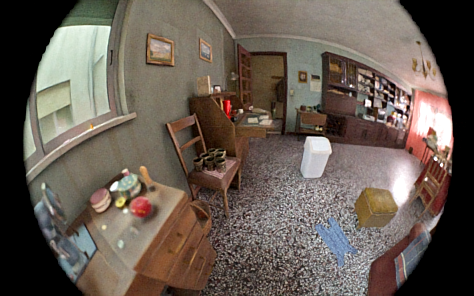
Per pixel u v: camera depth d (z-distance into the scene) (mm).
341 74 1875
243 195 1321
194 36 959
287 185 1414
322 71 2201
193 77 1134
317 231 782
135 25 323
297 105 2736
